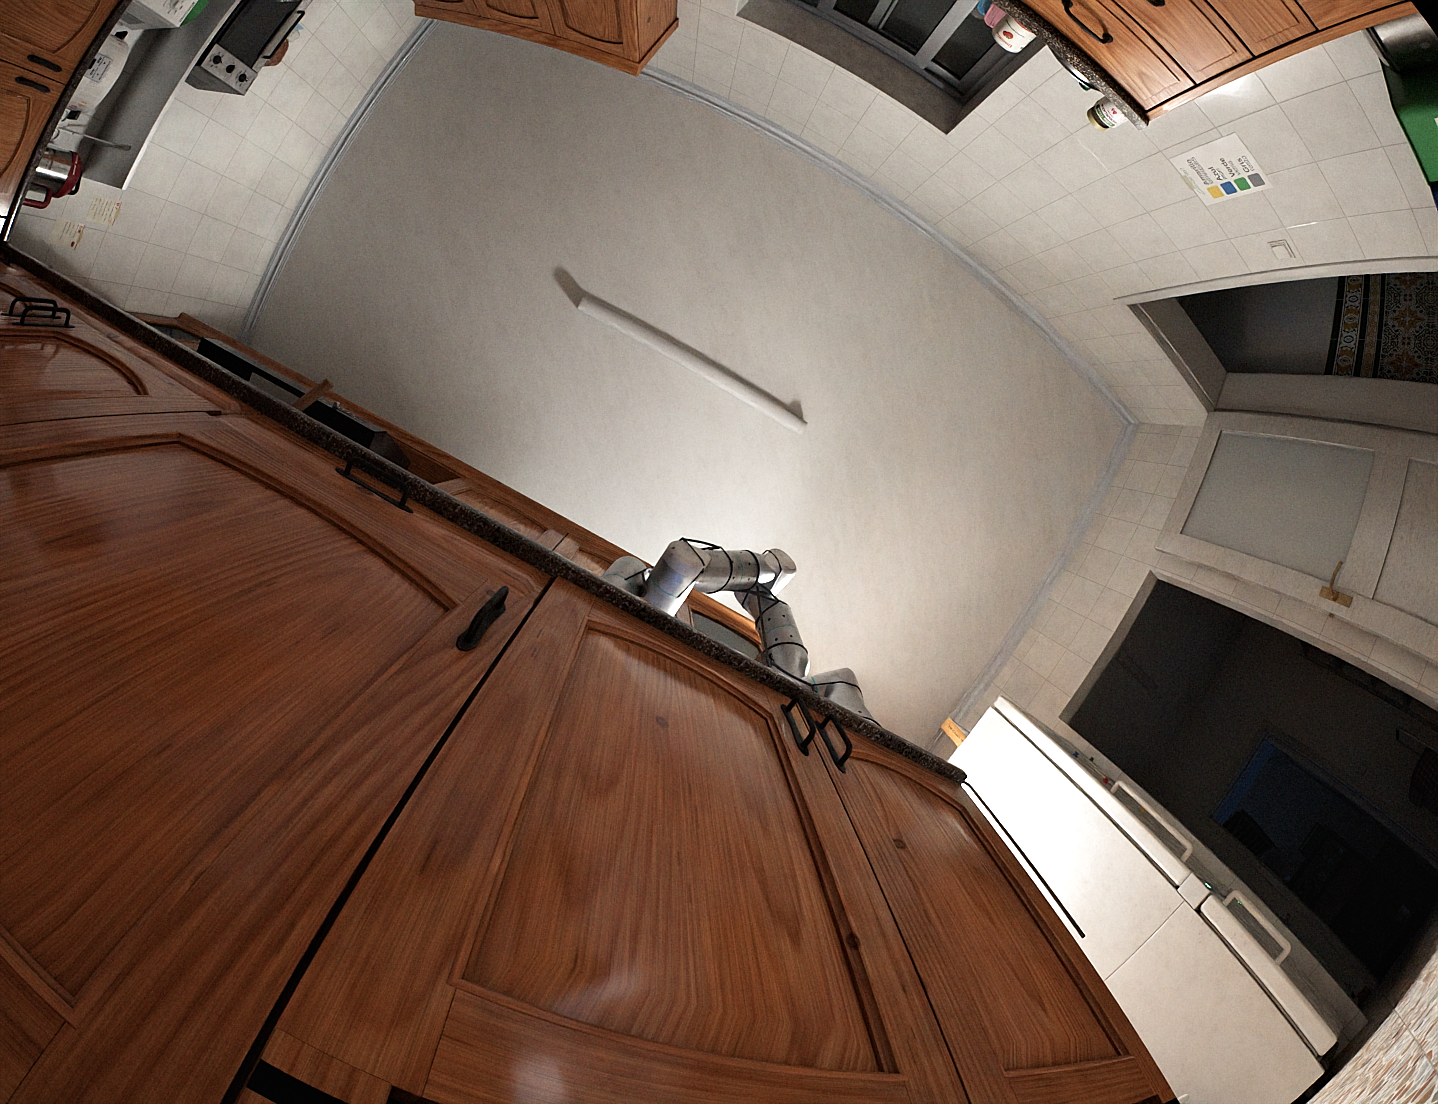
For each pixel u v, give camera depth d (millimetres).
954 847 604
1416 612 542
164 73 743
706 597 2129
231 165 1481
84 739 163
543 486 2554
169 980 111
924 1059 245
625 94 1986
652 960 261
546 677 488
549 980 222
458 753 333
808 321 2322
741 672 800
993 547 2615
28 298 396
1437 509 470
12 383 298
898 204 2098
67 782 140
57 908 98
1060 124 1033
